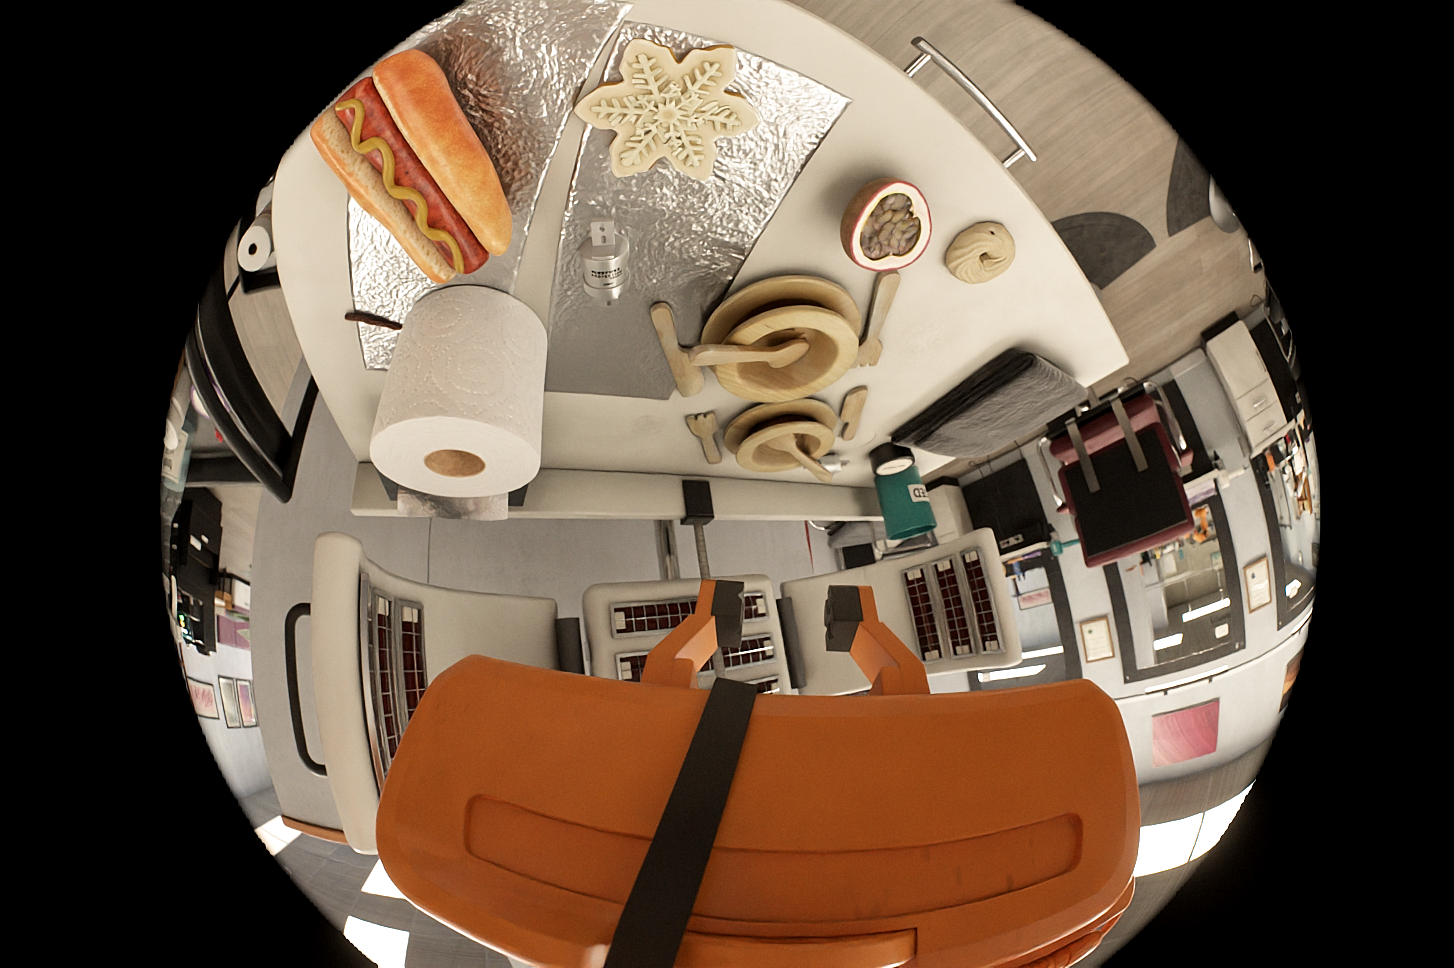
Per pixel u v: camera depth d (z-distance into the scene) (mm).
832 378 338
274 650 436
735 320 285
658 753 83
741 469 584
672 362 327
